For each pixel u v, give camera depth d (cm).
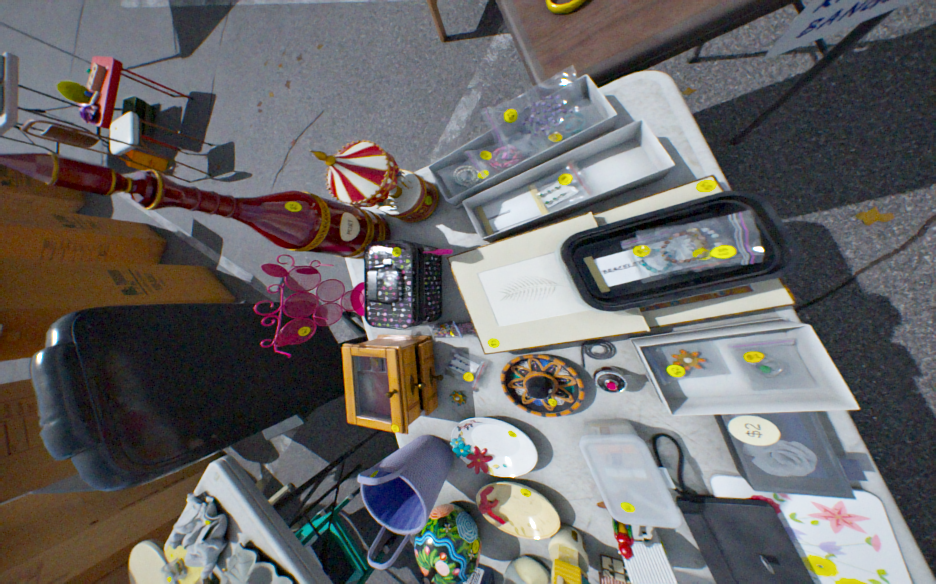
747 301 33.0
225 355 68.5
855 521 30.8
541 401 45.1
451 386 52.5
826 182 83.0
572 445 43.6
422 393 49.4
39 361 45.8
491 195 46.7
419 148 142.9
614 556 41.2
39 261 157.2
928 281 75.2
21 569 141.1
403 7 146.7
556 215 42.5
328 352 94.8
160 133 264.3
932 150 74.8
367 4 156.9
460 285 46.1
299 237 42.2
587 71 42.5
